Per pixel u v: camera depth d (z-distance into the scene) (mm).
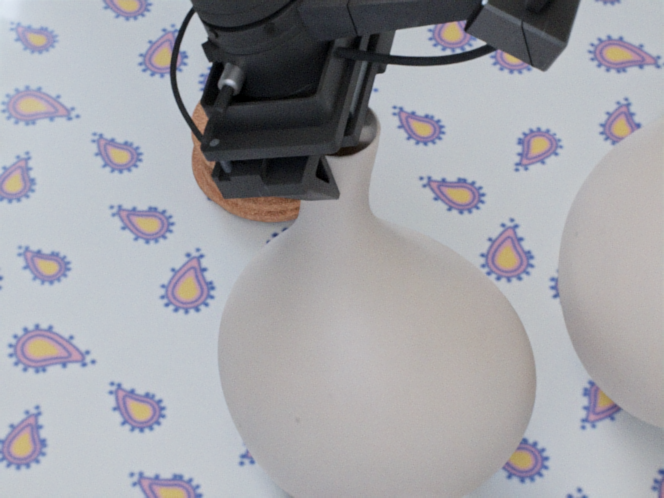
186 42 1398
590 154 1331
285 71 874
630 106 1361
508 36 814
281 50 865
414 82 1374
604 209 1082
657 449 1174
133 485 1154
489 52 860
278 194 902
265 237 1280
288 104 867
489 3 804
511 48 820
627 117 1354
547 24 811
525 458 1169
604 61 1389
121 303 1243
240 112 879
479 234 1283
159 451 1170
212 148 890
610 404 1196
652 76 1380
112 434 1178
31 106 1355
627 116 1354
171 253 1270
